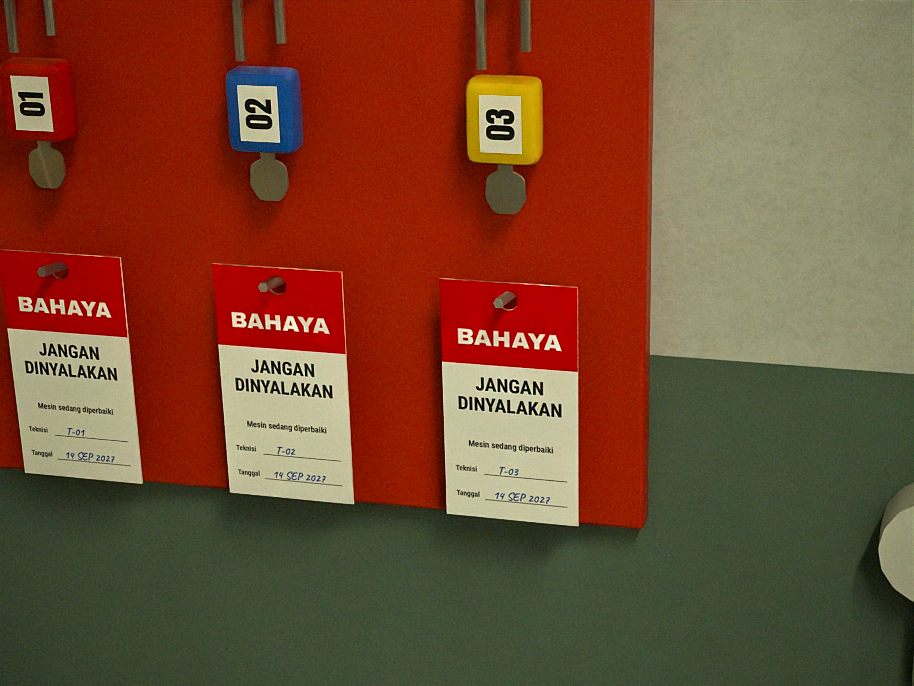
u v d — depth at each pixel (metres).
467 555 1.103
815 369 1.003
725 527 1.052
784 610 1.061
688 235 0.995
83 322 1.065
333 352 1.030
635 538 1.069
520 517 1.037
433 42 0.974
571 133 0.972
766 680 1.081
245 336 1.041
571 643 1.106
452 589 1.114
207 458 1.104
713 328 1.011
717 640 1.080
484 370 1.010
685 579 1.070
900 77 0.936
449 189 1.002
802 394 1.011
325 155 1.013
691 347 1.018
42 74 1.003
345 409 1.041
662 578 1.074
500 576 1.102
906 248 0.967
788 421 1.018
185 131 1.030
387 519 1.108
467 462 1.033
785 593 1.057
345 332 1.050
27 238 1.082
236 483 1.078
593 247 0.992
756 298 0.998
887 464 1.013
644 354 1.008
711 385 1.023
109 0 1.013
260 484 1.074
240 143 0.987
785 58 0.947
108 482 1.151
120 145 1.044
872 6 0.927
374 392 1.059
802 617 1.060
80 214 1.067
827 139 0.957
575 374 0.997
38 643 1.211
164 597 1.171
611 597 1.088
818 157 0.961
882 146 0.951
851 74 0.942
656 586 1.077
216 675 1.183
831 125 0.954
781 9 0.939
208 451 1.102
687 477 1.047
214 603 1.163
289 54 0.997
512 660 1.121
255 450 1.067
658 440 1.043
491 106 0.943
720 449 1.035
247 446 1.067
